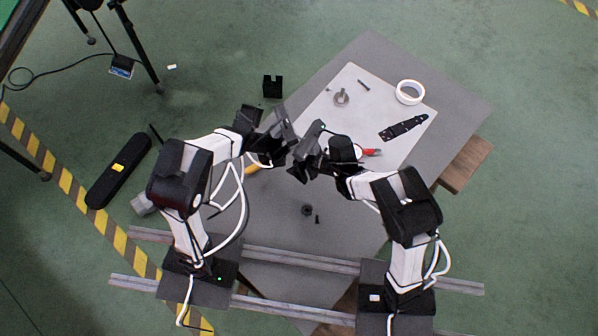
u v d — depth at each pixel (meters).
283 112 1.002
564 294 1.631
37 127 1.972
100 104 2.038
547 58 2.205
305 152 0.943
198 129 1.975
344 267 1.030
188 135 1.959
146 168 1.875
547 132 1.986
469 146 1.281
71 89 2.079
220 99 2.059
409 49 2.226
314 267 1.048
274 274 1.050
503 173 1.880
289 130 0.975
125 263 1.672
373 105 1.296
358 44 1.419
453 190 1.223
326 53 2.207
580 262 1.692
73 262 1.672
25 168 1.869
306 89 1.327
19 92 2.067
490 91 2.098
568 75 2.152
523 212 1.792
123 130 1.968
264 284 1.038
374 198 0.727
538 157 1.921
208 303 0.981
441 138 1.245
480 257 1.697
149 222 1.754
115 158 1.843
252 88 2.093
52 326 1.558
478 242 1.727
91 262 1.673
